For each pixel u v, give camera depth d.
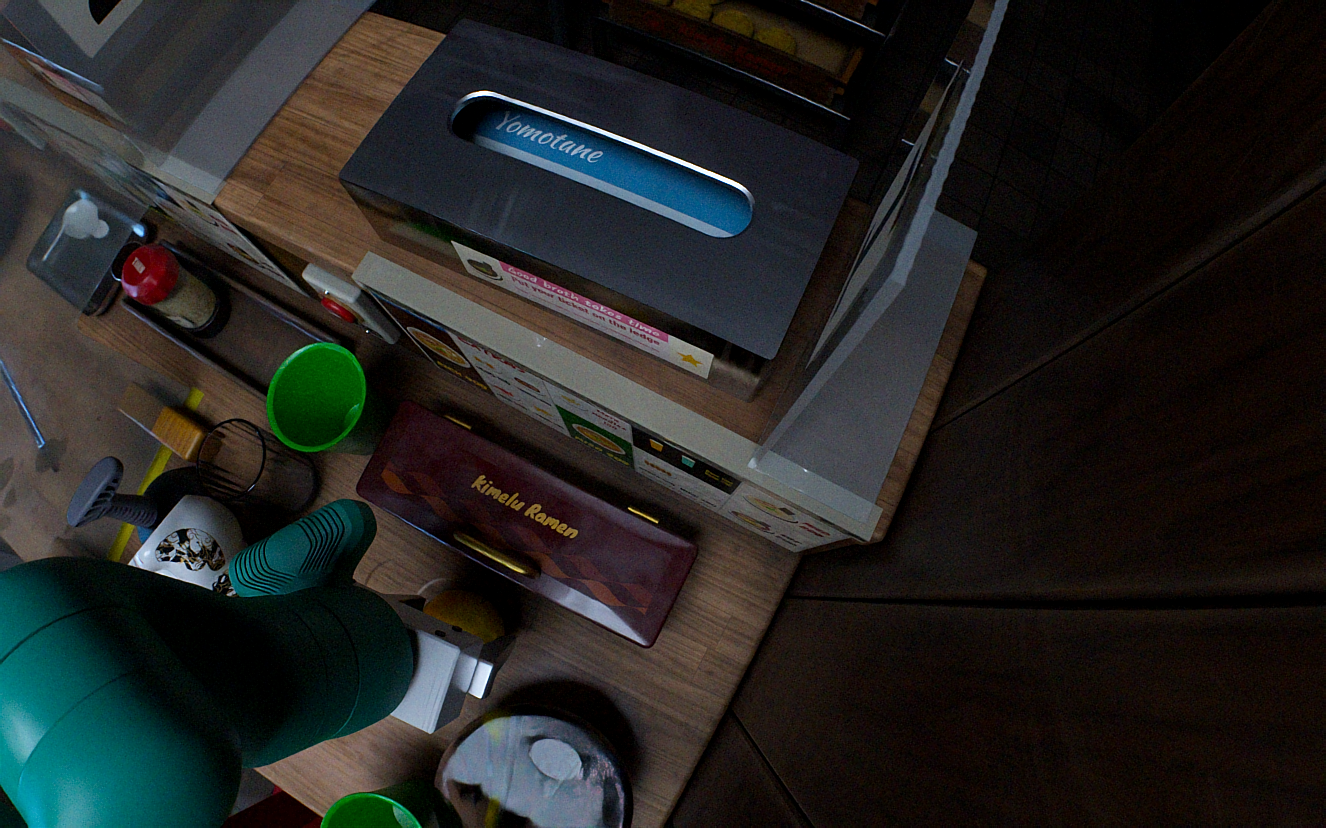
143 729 0.133
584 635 0.527
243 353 0.563
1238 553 0.106
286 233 0.381
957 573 0.242
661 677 0.521
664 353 0.350
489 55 0.335
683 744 0.509
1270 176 0.132
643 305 0.304
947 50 1.789
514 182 0.316
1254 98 0.148
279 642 0.222
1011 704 0.161
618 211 0.314
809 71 1.324
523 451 0.558
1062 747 0.131
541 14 1.762
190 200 0.409
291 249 0.401
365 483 0.482
